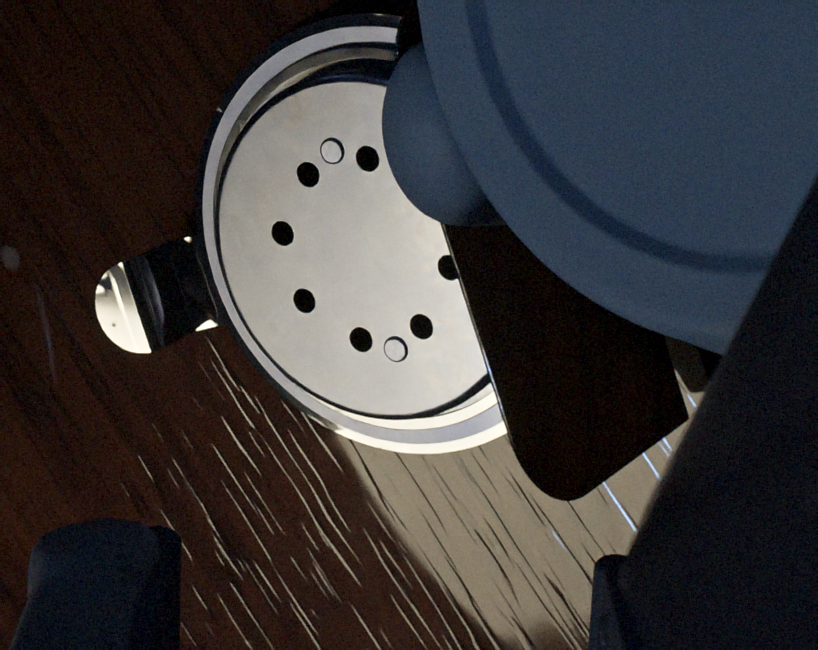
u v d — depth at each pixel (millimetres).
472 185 219
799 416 61
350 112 304
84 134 343
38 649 197
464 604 325
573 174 175
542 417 272
